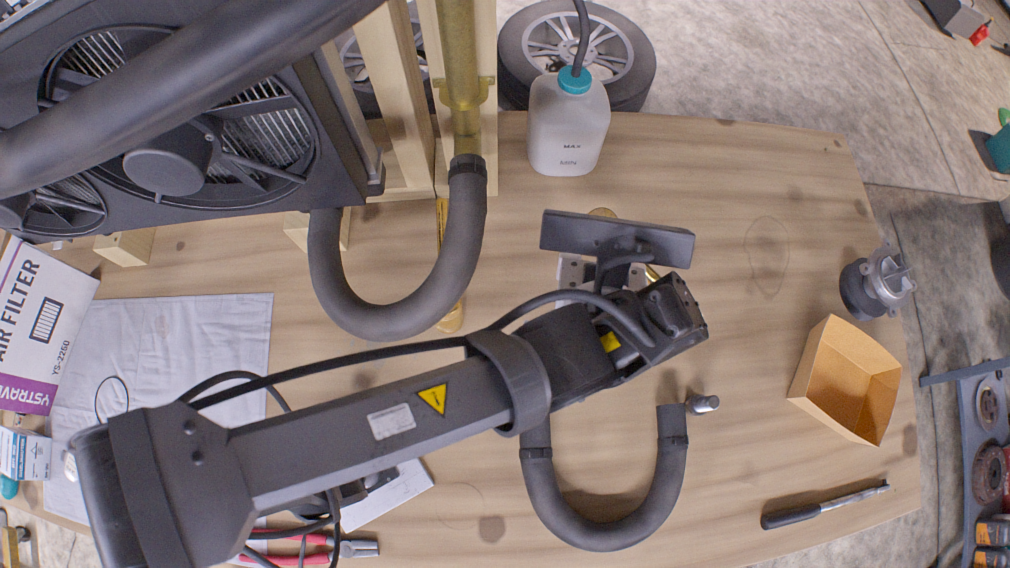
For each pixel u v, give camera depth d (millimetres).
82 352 619
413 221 680
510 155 714
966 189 1631
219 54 145
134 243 630
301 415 206
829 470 552
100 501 150
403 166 600
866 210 686
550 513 518
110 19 205
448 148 565
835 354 606
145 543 148
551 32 1703
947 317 1420
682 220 677
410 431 223
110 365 612
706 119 739
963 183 1642
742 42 1861
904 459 546
